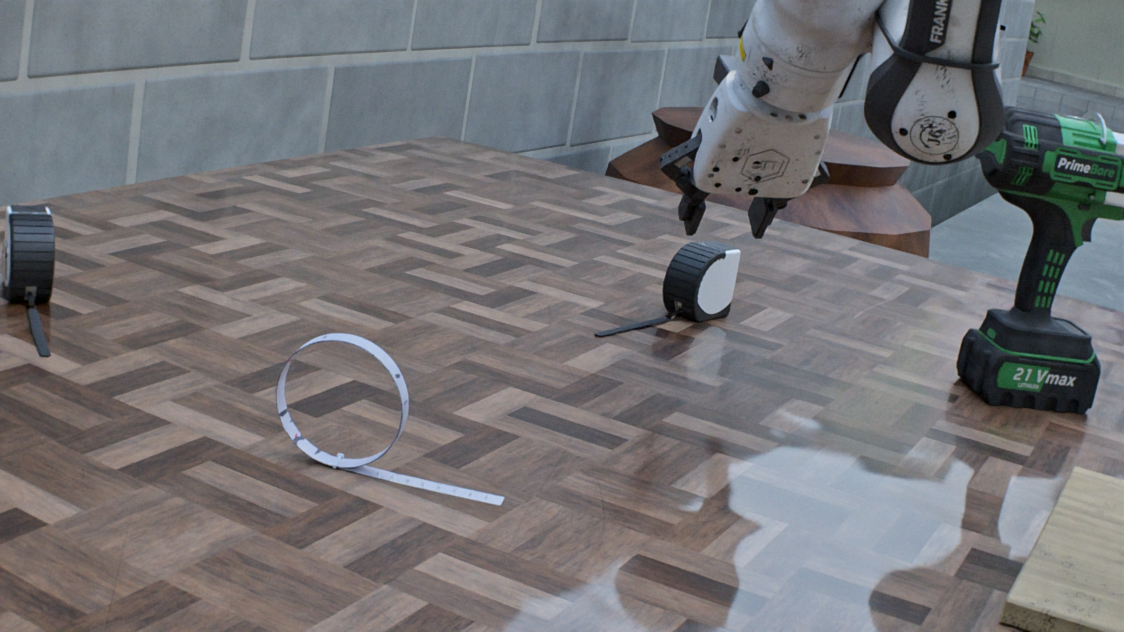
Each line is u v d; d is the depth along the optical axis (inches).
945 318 60.07
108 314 44.01
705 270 52.75
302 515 32.88
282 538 31.59
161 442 35.41
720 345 51.13
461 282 53.75
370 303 49.48
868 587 33.75
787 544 35.53
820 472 40.64
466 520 34.10
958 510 39.32
